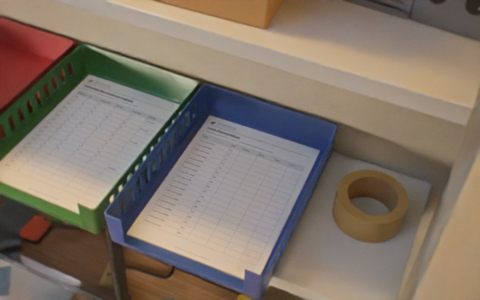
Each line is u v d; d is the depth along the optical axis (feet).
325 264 3.111
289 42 2.225
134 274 5.080
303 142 3.690
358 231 3.177
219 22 2.298
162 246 3.122
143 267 5.131
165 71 3.811
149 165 3.333
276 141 3.682
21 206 4.111
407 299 3.336
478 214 1.547
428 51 2.217
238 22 2.294
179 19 2.302
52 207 3.286
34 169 3.459
